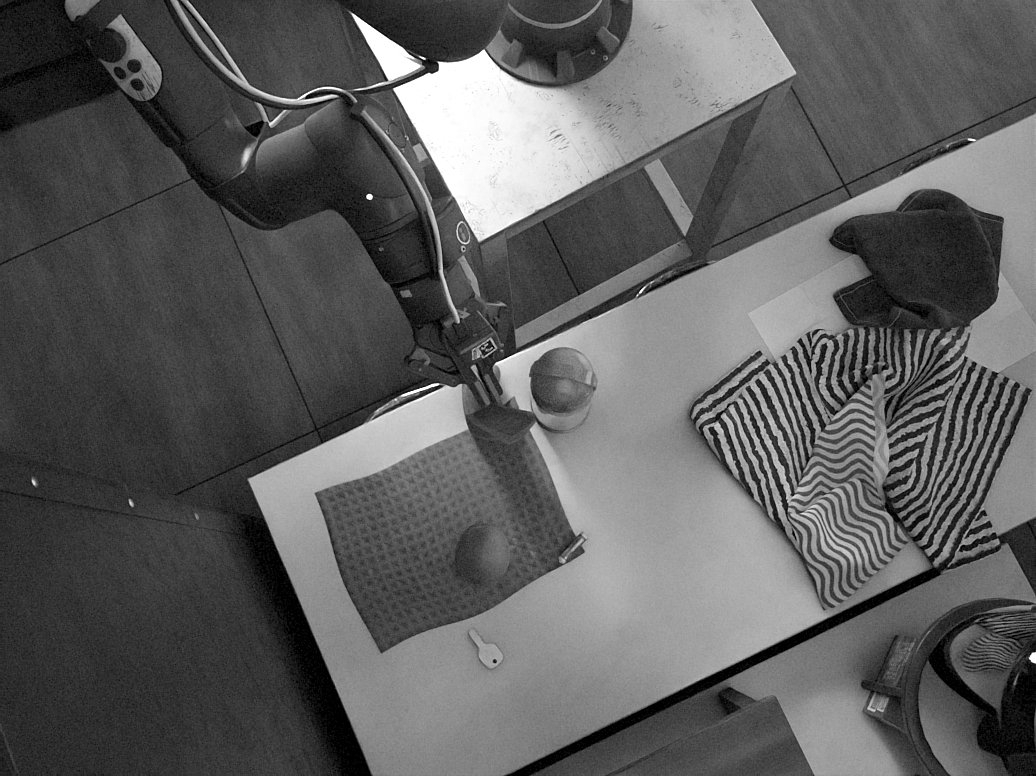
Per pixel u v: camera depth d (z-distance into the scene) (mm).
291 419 2271
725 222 2327
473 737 1290
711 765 1118
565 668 1302
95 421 2278
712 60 1458
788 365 1342
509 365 1365
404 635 1311
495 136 1445
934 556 1299
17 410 2285
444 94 1456
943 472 1302
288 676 1249
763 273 1379
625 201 2339
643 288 1487
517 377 1362
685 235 2180
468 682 1301
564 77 1446
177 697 883
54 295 2325
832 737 1331
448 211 1092
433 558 1326
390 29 1083
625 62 1459
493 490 1339
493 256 1507
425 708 1297
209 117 1074
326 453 1350
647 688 1296
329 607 1318
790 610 1309
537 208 1427
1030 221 1385
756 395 1332
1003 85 2369
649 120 1445
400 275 1118
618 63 1459
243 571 1263
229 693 1016
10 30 2430
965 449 1317
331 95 1080
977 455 1323
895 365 1316
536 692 1298
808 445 1330
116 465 2261
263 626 1241
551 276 2314
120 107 2395
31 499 779
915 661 1198
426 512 1336
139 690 815
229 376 2289
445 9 1075
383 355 2291
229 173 1100
